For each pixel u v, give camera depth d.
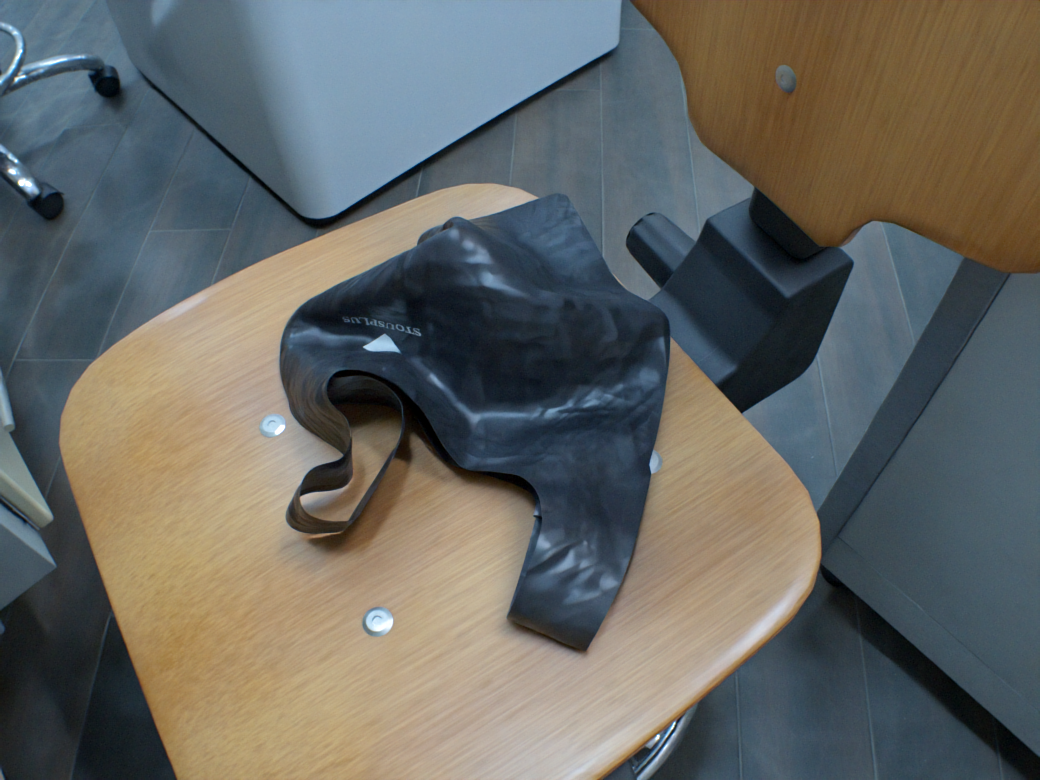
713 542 0.451
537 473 0.454
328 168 1.175
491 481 0.479
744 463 0.477
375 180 1.261
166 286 1.222
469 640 0.427
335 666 0.423
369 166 1.232
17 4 1.769
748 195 1.286
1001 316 0.495
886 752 0.829
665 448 0.486
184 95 1.355
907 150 0.354
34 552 0.643
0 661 0.906
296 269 0.568
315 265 0.570
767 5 0.391
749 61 0.424
